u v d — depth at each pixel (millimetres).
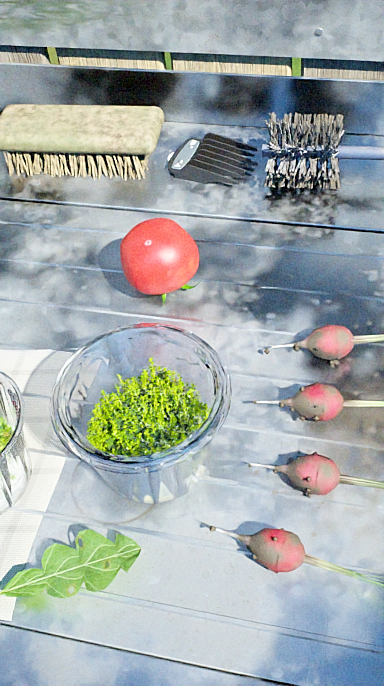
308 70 786
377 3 708
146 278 622
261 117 792
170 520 534
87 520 538
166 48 792
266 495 540
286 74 794
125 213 739
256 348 622
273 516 529
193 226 719
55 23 799
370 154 708
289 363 610
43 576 500
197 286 671
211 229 715
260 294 659
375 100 748
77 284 685
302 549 492
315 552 510
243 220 720
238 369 610
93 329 650
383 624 477
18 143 758
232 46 774
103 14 779
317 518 525
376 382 591
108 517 540
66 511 545
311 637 474
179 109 807
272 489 540
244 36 763
